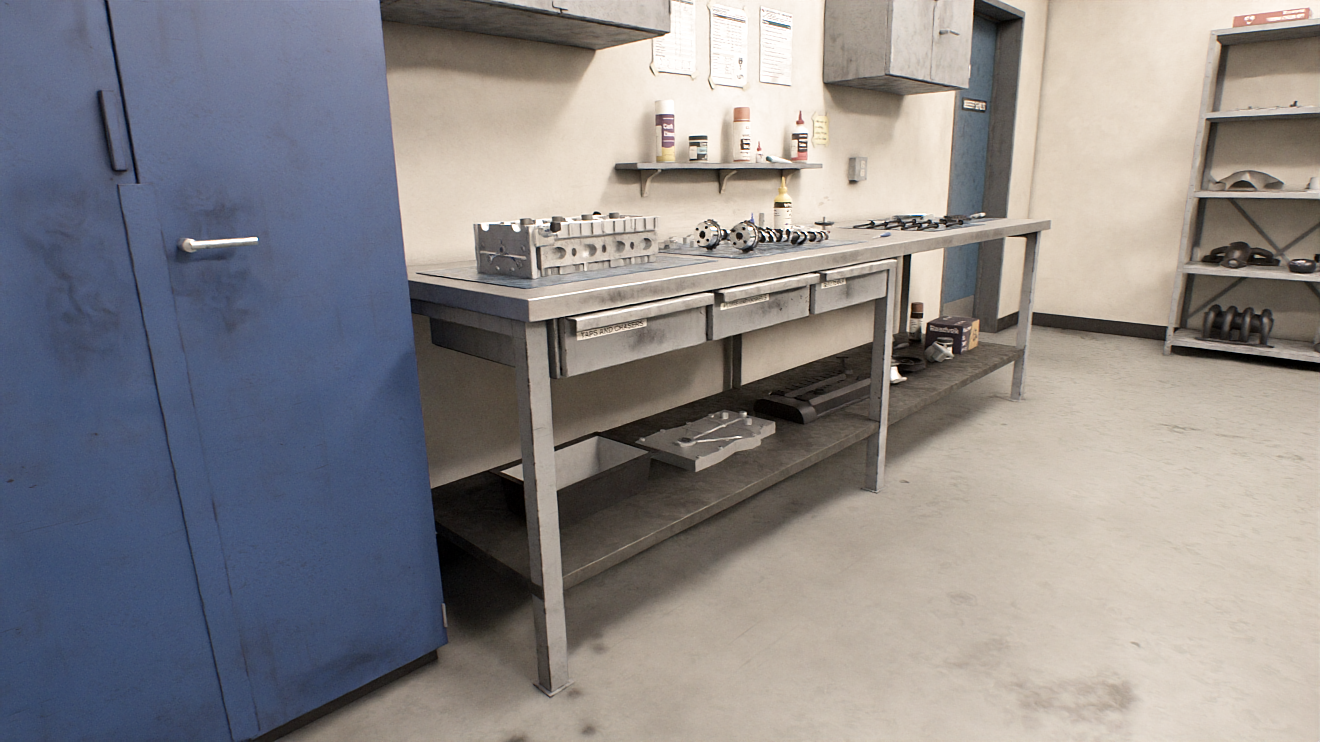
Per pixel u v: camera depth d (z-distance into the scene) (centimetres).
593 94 229.6
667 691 160.5
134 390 116.2
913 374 312.7
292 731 149.8
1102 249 498.9
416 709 156.2
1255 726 144.3
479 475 214.1
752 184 293.8
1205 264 442.7
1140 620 180.8
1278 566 203.2
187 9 112.7
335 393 140.1
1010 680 160.8
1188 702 151.8
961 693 157.2
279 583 138.1
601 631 182.7
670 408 280.4
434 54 190.3
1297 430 309.9
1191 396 361.1
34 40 100.3
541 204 222.4
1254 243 438.5
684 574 208.6
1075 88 491.2
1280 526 226.2
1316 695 152.1
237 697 135.4
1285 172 421.4
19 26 98.9
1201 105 408.1
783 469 214.1
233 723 135.6
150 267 114.7
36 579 110.7
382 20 178.7
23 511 108.2
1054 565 207.9
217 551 128.9
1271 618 179.5
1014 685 159.2
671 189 261.4
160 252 115.4
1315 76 403.4
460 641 179.7
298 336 133.4
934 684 160.4
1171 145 459.0
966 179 477.6
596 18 186.4
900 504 249.8
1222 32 394.9
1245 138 431.6
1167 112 457.0
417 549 158.6
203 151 117.7
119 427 115.5
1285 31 385.3
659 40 245.0
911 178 389.9
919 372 315.7
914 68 308.4
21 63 99.8
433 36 189.2
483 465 222.9
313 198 131.3
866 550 219.5
